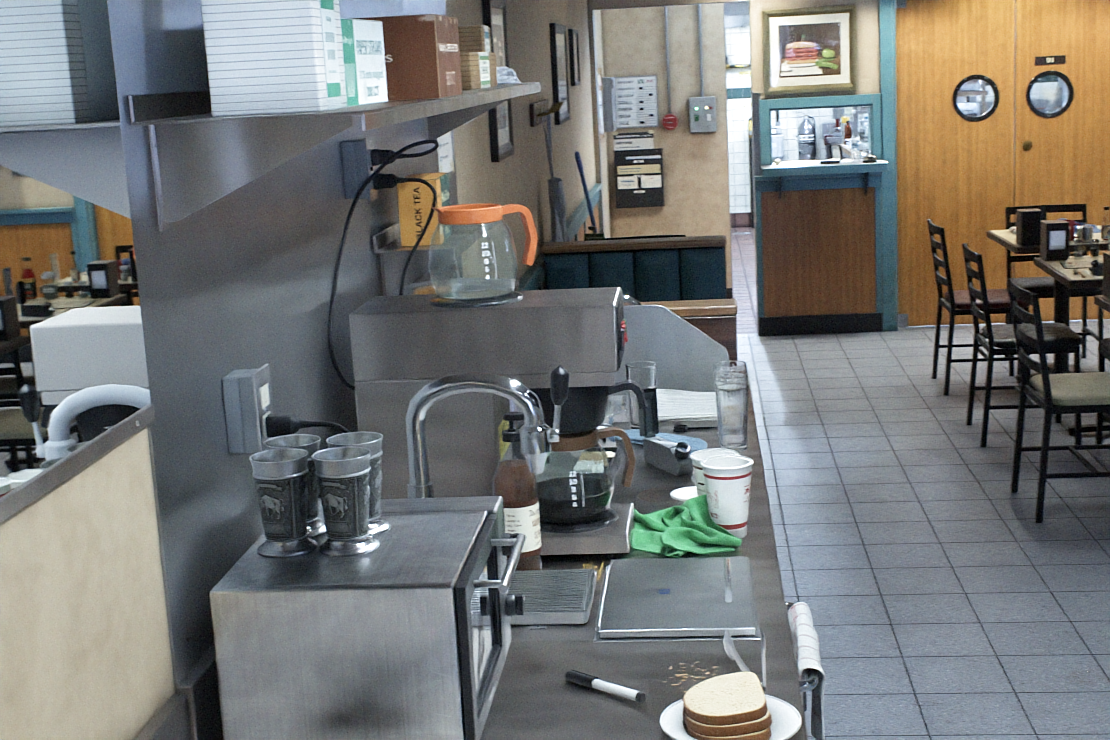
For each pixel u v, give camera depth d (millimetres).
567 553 2654
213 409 2056
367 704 1879
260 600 1864
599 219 9727
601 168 9836
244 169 1841
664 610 2354
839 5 9387
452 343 2598
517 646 2283
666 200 11055
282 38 1795
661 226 11094
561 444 2664
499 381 2379
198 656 1965
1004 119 9489
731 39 15655
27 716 1486
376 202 3129
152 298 1844
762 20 9417
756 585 2491
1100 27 9338
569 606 2369
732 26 15606
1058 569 5225
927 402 7750
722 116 10906
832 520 5893
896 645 4635
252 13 1791
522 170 5750
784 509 6067
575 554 2696
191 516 1955
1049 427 5663
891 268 9653
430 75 2276
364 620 1858
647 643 2268
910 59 9465
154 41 1883
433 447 2636
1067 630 4686
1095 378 5884
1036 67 9413
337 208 2793
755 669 2152
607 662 2205
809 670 2313
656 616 2330
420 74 2277
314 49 1796
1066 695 4226
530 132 6067
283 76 1804
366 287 3009
